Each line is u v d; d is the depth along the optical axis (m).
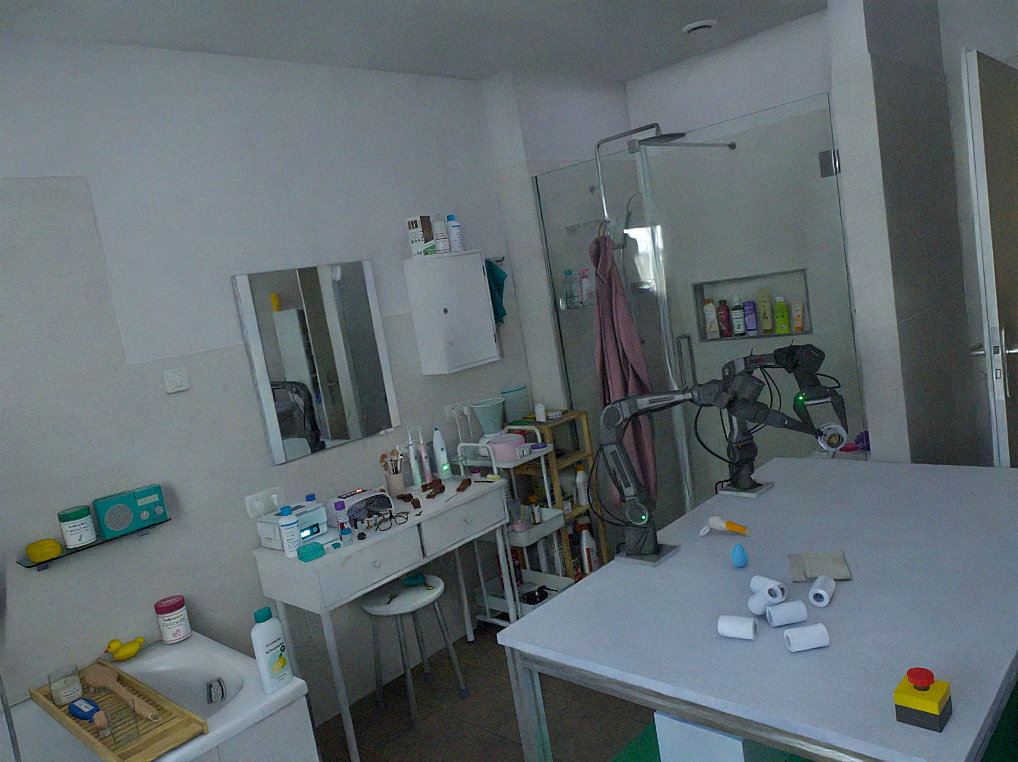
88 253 2.390
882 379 2.694
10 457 2.223
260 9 2.398
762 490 2.535
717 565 2.031
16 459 2.234
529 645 1.775
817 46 3.487
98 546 2.386
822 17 3.448
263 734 1.970
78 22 2.270
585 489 3.621
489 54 3.274
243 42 2.654
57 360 2.319
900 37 2.776
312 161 2.990
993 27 3.034
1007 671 1.372
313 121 2.998
